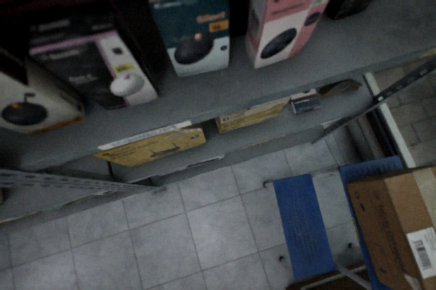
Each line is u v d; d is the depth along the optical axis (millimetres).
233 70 346
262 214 1099
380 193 527
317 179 1132
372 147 1060
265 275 1047
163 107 334
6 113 258
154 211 1102
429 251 474
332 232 1084
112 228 1086
